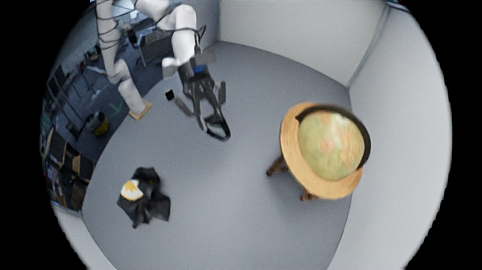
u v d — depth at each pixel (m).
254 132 0.617
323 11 0.543
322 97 0.801
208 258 0.339
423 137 0.138
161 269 0.264
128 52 2.962
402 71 0.249
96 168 0.413
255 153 0.568
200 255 0.341
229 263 0.337
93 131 1.238
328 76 0.971
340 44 0.690
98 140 1.316
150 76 2.101
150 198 0.350
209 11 1.063
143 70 2.228
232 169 0.526
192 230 0.391
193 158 0.532
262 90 0.762
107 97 1.799
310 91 0.814
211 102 0.340
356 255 0.225
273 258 0.355
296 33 0.807
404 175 0.206
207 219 0.421
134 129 0.567
